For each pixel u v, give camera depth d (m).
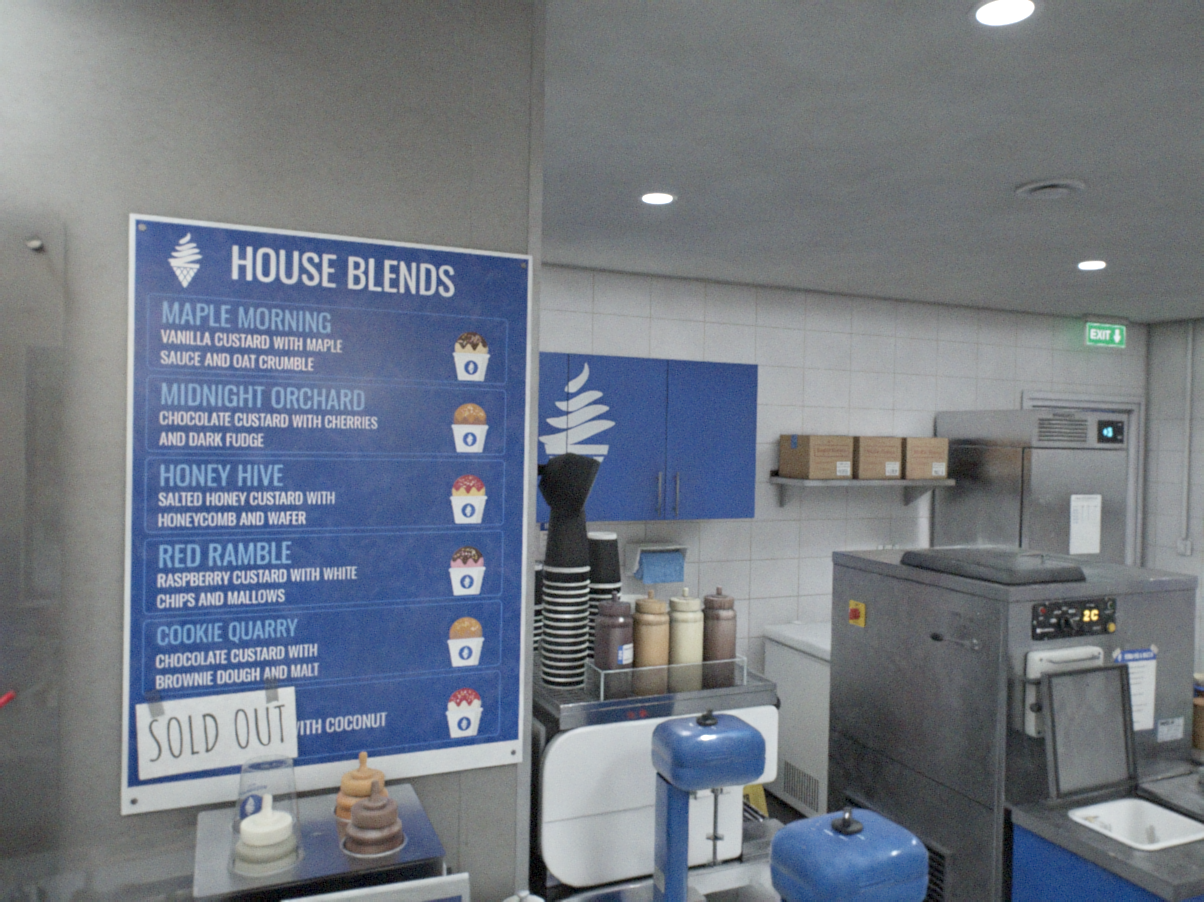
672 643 1.676
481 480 1.466
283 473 1.344
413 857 1.173
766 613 4.660
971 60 1.827
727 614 1.697
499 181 1.473
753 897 1.792
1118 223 3.153
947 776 2.550
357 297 1.381
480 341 1.460
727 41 1.762
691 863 1.652
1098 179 2.632
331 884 1.128
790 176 2.667
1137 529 5.753
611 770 1.583
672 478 4.041
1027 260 3.829
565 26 1.713
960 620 2.509
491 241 1.470
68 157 1.231
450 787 1.463
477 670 1.470
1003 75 1.898
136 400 1.264
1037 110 2.095
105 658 1.262
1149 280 4.237
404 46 1.407
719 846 1.676
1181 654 2.639
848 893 1.017
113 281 1.255
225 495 1.313
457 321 1.444
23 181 1.211
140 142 1.265
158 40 1.271
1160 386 5.690
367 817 1.184
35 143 1.215
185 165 1.288
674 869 1.431
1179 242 3.429
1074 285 4.413
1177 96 1.994
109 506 1.260
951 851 2.533
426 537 1.432
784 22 1.677
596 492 3.894
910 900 1.062
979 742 2.445
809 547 4.758
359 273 1.381
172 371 1.281
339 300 1.370
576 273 4.197
